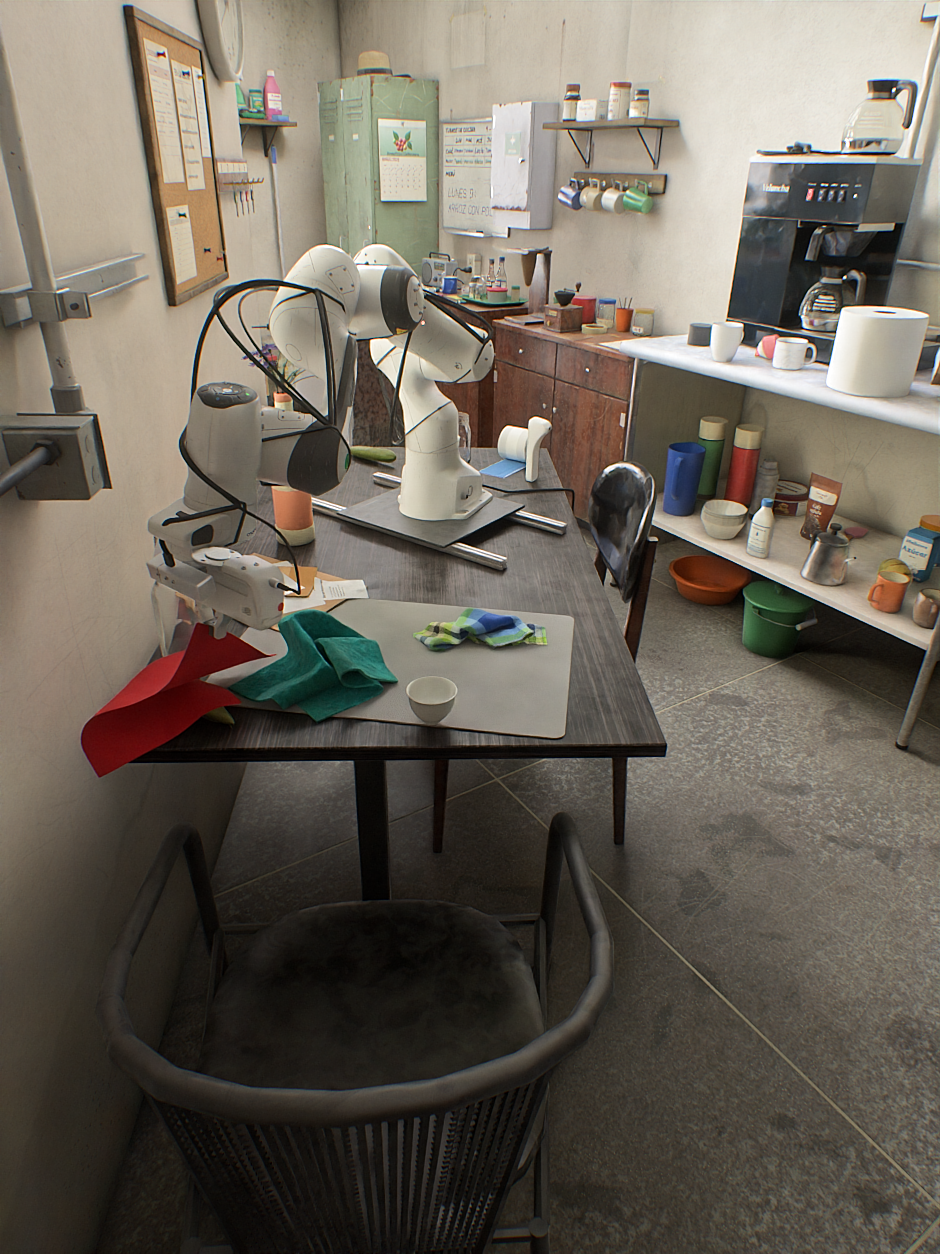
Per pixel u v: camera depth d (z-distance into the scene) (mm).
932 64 2333
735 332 2444
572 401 3445
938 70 2363
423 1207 790
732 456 2960
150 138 1423
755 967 1663
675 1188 1298
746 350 2674
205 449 955
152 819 1455
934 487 2673
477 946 1163
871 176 2254
